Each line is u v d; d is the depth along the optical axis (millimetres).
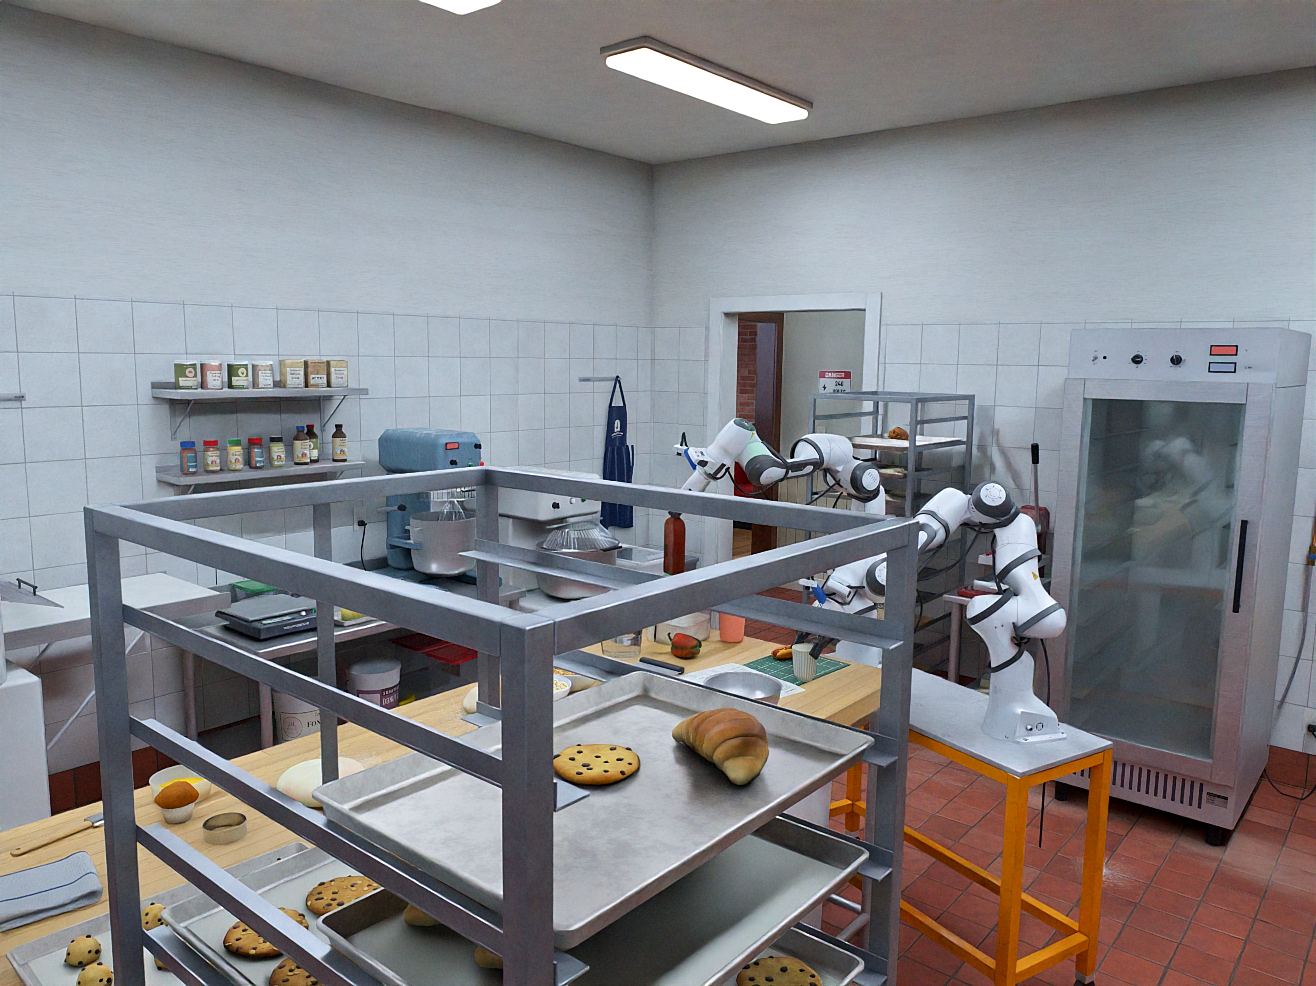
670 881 760
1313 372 3992
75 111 3597
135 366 3847
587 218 5698
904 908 2831
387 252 4679
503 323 5281
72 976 1388
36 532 3631
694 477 2888
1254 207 4070
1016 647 2663
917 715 2824
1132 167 4353
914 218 5030
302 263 4348
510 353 5340
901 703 1012
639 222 6051
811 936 1080
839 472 3075
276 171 4214
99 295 3720
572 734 1065
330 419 4530
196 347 4022
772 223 5581
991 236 4784
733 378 6008
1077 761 2570
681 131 5189
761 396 7477
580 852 812
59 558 3700
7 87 3427
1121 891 3325
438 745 694
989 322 4830
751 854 1054
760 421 7504
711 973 849
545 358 5549
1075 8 3306
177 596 3436
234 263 4111
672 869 744
